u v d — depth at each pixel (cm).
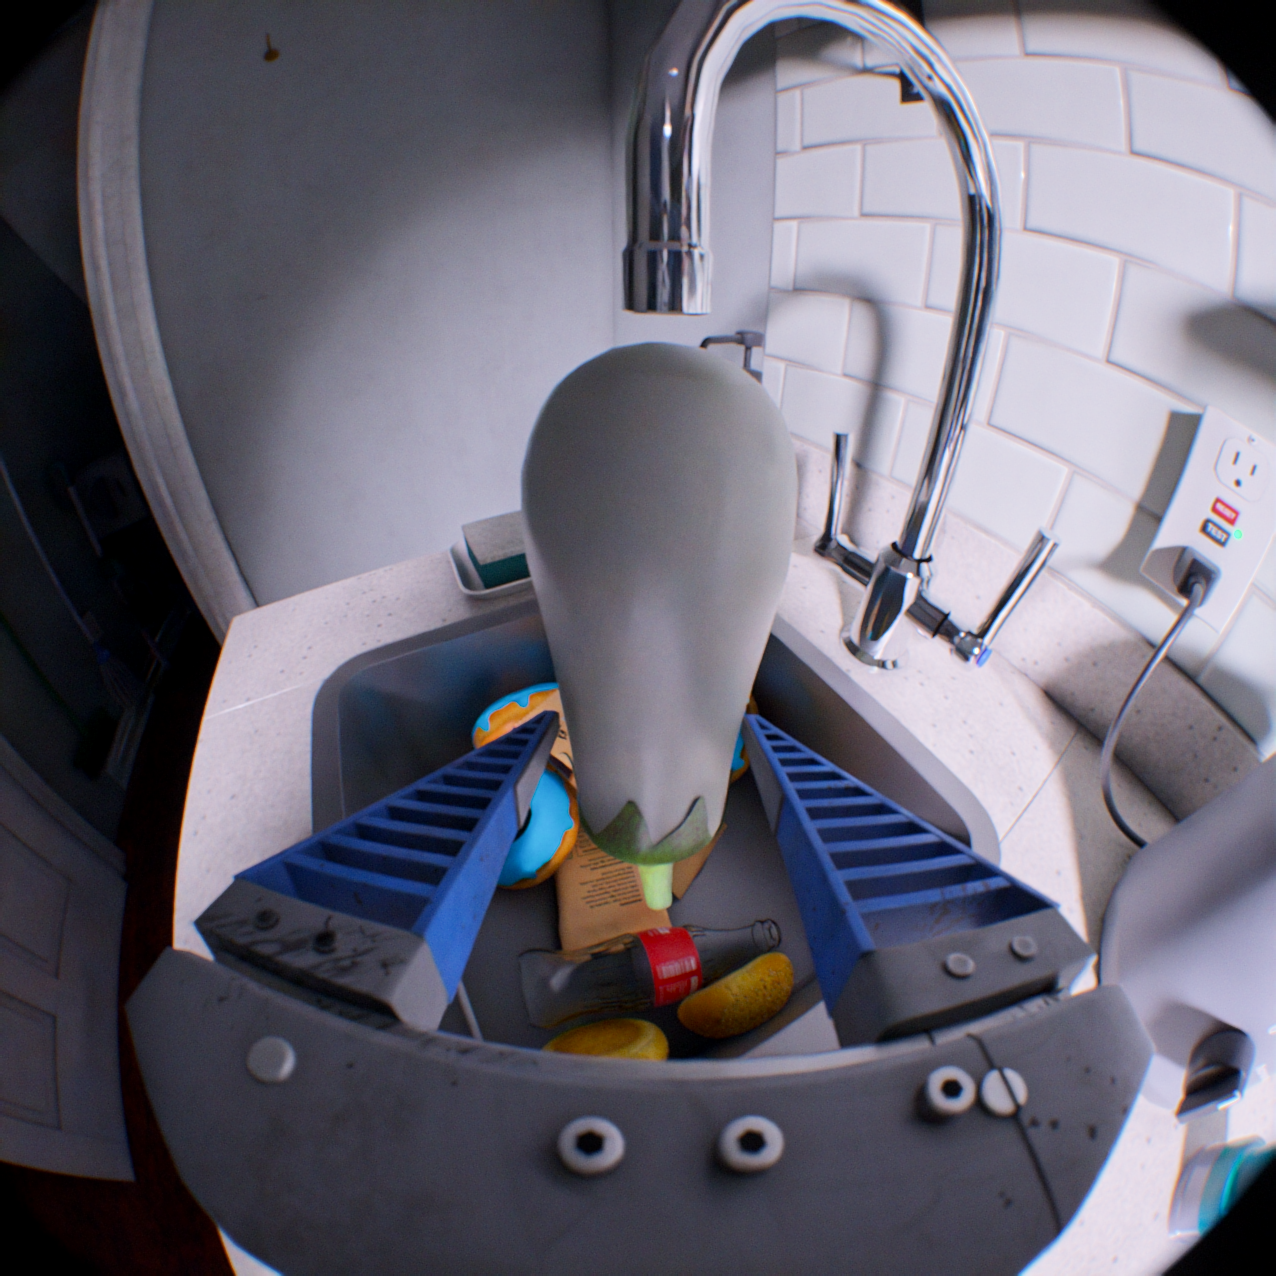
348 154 35.7
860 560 28.6
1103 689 21.8
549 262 59.8
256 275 40.8
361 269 48.2
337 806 21.1
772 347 42.5
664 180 8.0
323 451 61.9
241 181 30.4
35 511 77.2
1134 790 18.9
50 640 83.7
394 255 49.2
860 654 29.3
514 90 38.0
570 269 61.9
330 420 59.7
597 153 49.8
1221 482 10.6
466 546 38.9
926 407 30.3
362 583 38.0
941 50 5.4
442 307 57.5
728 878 32.3
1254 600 10.6
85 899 60.5
